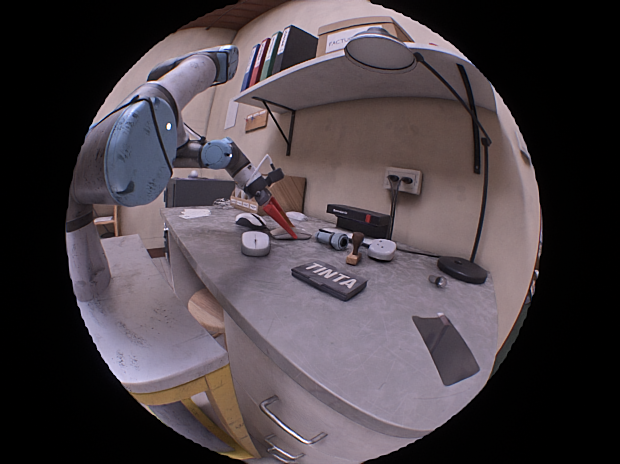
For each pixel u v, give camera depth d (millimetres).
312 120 901
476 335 180
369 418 103
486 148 352
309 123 916
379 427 95
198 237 464
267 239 436
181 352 125
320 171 897
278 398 230
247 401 333
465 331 196
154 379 85
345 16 624
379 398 120
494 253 426
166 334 138
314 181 927
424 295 306
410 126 592
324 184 888
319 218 924
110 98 792
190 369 112
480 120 393
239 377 326
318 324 223
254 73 718
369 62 288
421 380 133
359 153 752
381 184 703
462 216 508
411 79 439
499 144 359
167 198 1435
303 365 160
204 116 1870
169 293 199
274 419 188
